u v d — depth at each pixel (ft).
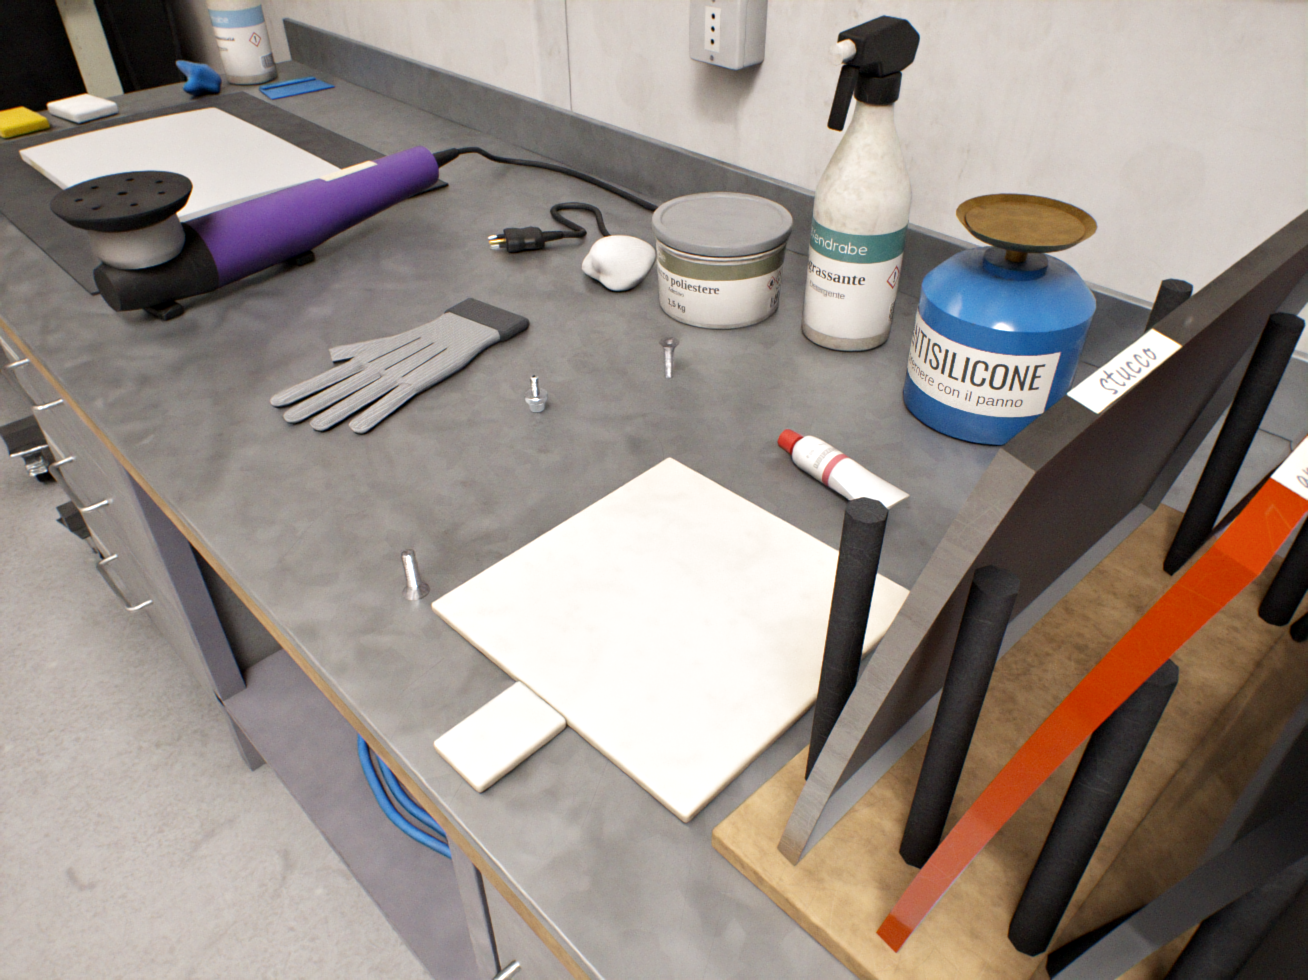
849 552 1.345
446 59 4.760
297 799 4.485
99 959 4.498
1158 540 2.186
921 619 1.101
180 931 4.600
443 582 2.178
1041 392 2.465
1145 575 2.096
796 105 3.592
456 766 1.758
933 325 2.494
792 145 3.684
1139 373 1.033
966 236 3.309
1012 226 2.389
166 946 4.543
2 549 6.815
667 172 3.860
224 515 2.378
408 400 2.784
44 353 3.027
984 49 2.988
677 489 2.389
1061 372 2.454
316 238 3.471
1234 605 2.021
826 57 3.410
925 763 1.431
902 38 2.525
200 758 5.385
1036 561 1.745
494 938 2.846
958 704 1.319
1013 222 2.408
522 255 3.560
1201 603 0.837
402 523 2.345
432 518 2.359
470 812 1.709
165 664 5.940
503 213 3.880
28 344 3.080
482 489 2.448
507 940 2.675
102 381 2.889
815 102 3.525
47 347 3.058
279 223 3.337
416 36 4.865
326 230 3.491
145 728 5.555
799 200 3.431
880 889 1.533
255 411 2.748
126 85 7.017
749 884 1.595
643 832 1.674
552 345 3.027
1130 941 1.078
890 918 1.422
